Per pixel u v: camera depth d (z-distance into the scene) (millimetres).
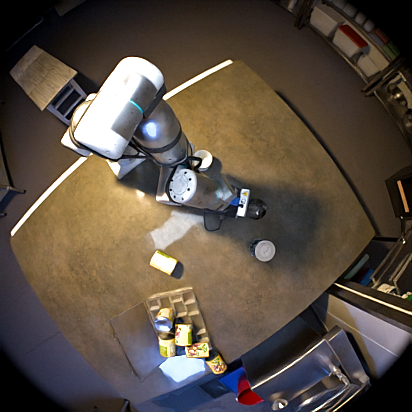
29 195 1811
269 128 1052
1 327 1639
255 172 1029
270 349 1018
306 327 995
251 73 1087
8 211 1794
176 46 1970
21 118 1905
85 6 2124
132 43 1984
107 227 1003
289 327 1106
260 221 1006
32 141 1870
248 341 947
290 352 886
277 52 1970
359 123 1890
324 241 996
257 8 2066
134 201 1015
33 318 1677
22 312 1680
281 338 1054
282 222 1006
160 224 1005
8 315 1666
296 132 1051
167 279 980
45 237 996
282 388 776
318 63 1965
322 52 1989
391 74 1357
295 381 780
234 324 957
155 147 483
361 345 921
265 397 771
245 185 1023
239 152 1038
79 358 1642
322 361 790
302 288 973
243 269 985
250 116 1058
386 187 1821
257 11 2056
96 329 949
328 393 701
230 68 1089
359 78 1961
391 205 1802
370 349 800
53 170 1835
